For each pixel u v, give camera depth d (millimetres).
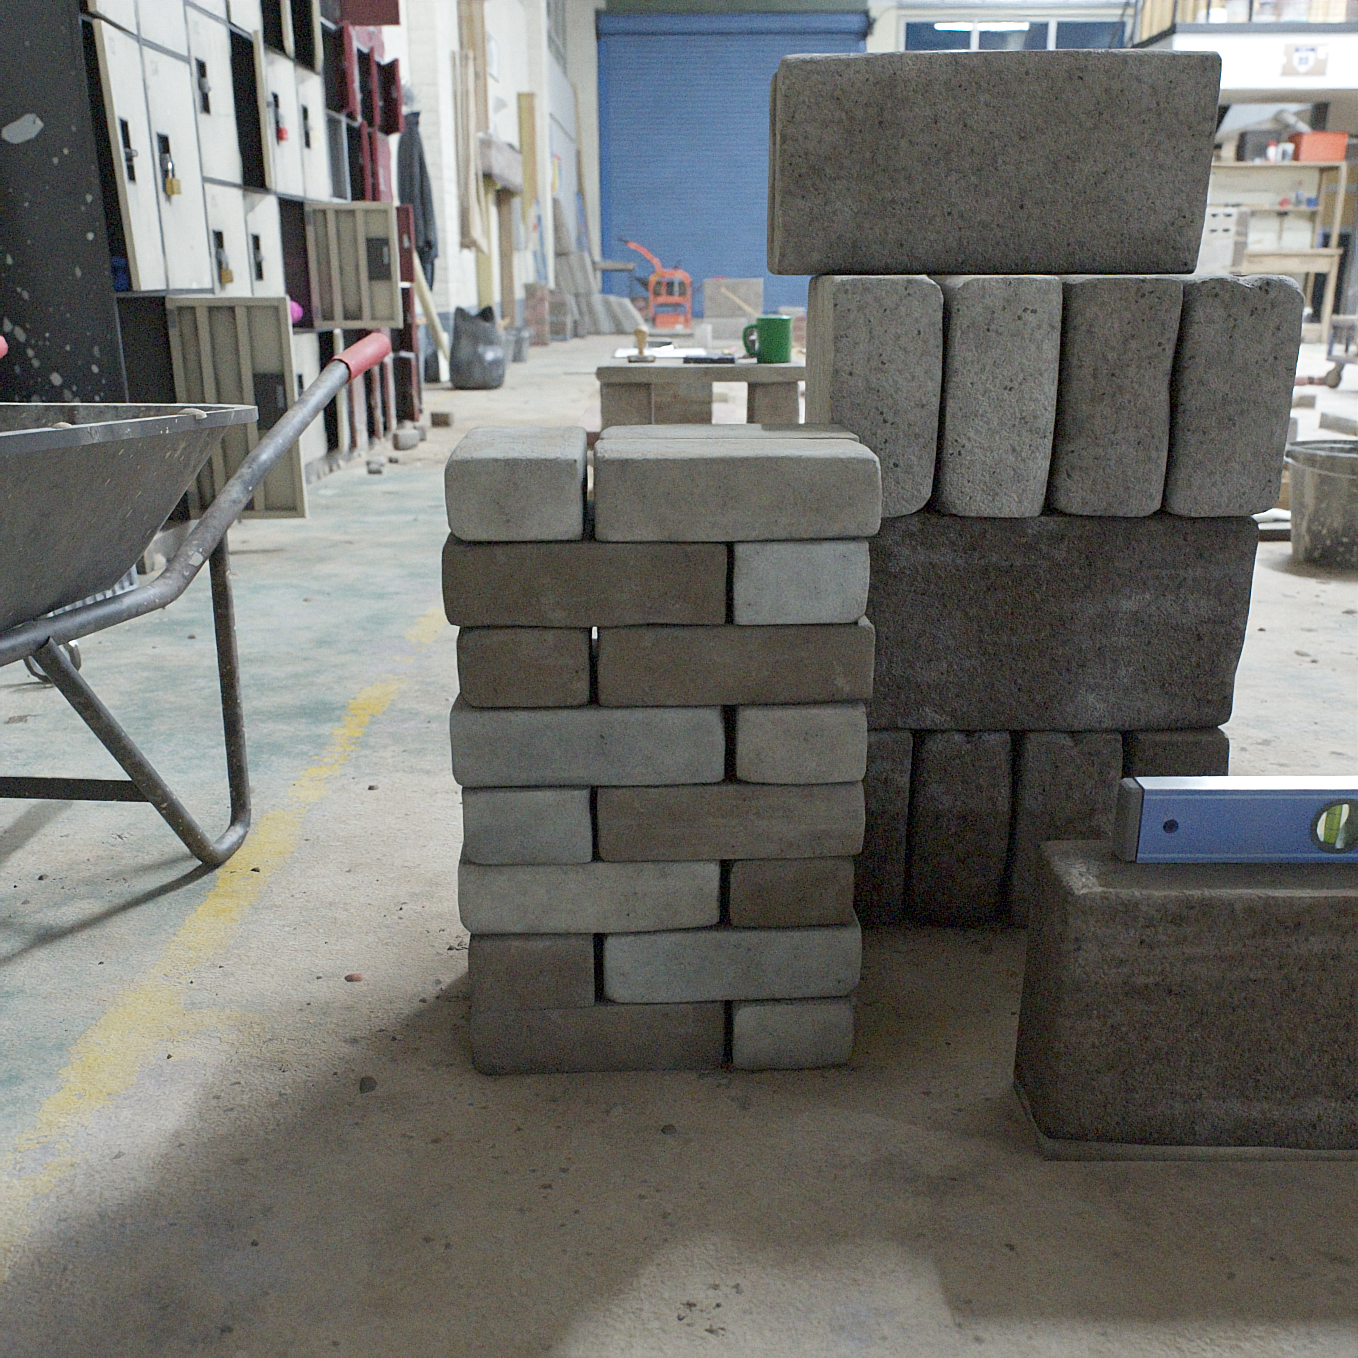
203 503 3166
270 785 1712
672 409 3723
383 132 5273
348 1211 932
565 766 1010
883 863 1306
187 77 3145
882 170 1319
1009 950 1290
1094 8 18751
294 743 1866
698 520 958
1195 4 15919
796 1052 1088
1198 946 928
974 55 1286
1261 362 1140
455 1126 1025
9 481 1007
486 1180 964
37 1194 950
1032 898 1012
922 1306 845
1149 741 1257
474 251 9958
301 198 4076
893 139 1311
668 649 988
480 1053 1082
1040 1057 989
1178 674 1248
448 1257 888
